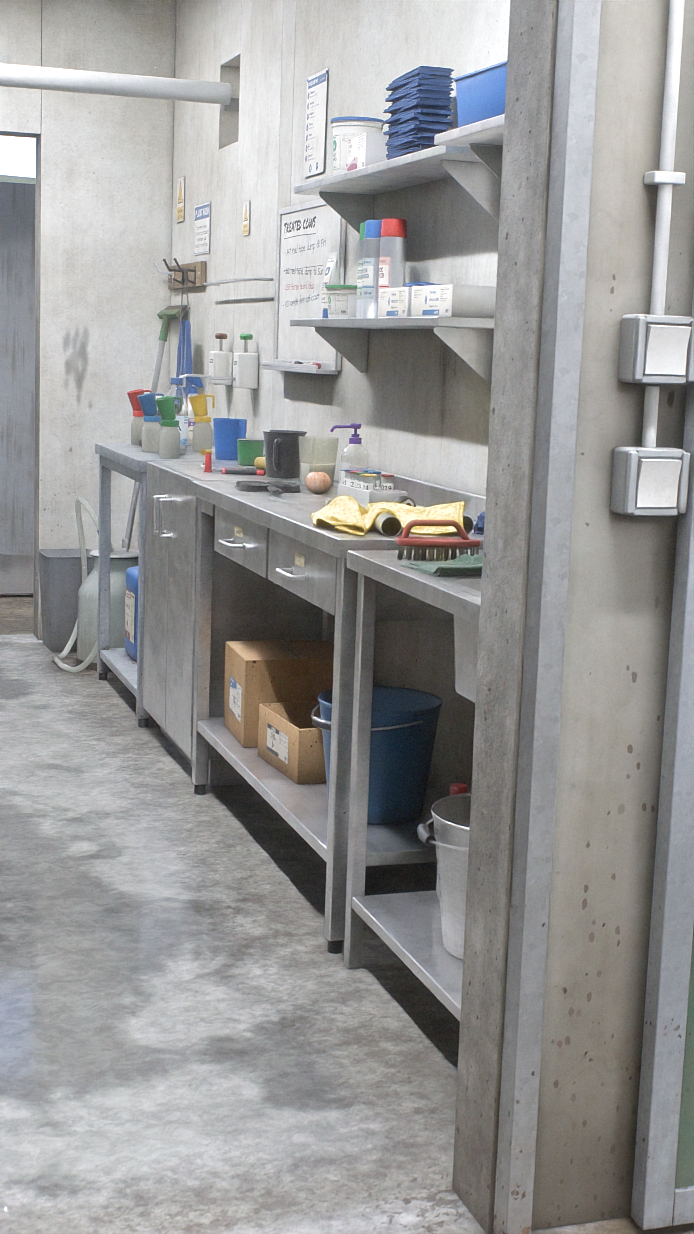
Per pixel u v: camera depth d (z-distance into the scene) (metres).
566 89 2.134
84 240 6.853
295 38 5.191
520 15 2.254
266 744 4.266
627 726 2.364
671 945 2.374
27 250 7.945
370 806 3.733
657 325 2.217
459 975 3.021
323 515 3.561
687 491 2.271
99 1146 2.664
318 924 3.723
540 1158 2.437
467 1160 2.504
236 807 4.637
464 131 3.199
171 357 7.009
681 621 2.303
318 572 3.575
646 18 2.198
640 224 2.243
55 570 6.741
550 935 2.380
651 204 2.244
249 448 5.283
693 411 2.263
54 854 4.157
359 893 3.441
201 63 6.403
